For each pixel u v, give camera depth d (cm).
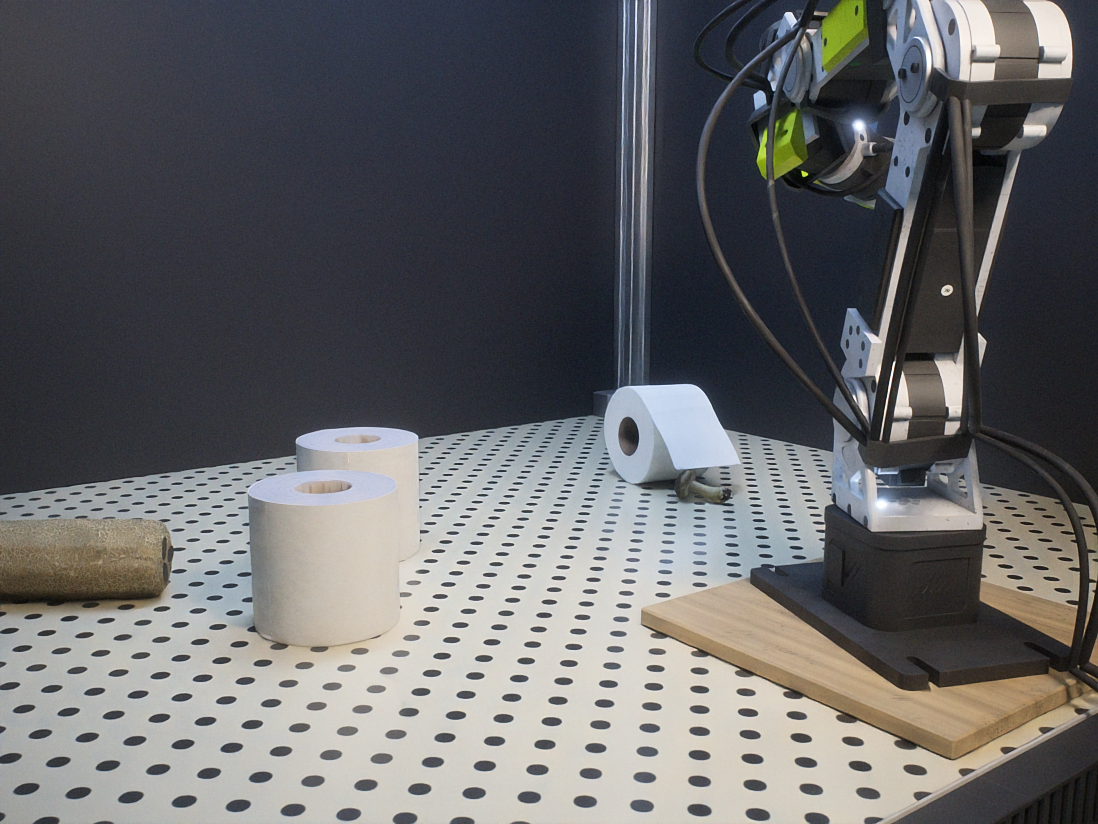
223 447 129.1
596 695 67.4
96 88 115.1
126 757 59.4
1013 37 59.3
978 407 60.6
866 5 69.0
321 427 136.5
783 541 99.7
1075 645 64.7
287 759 59.3
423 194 140.5
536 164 150.5
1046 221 112.8
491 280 148.7
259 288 129.0
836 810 54.4
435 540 99.6
